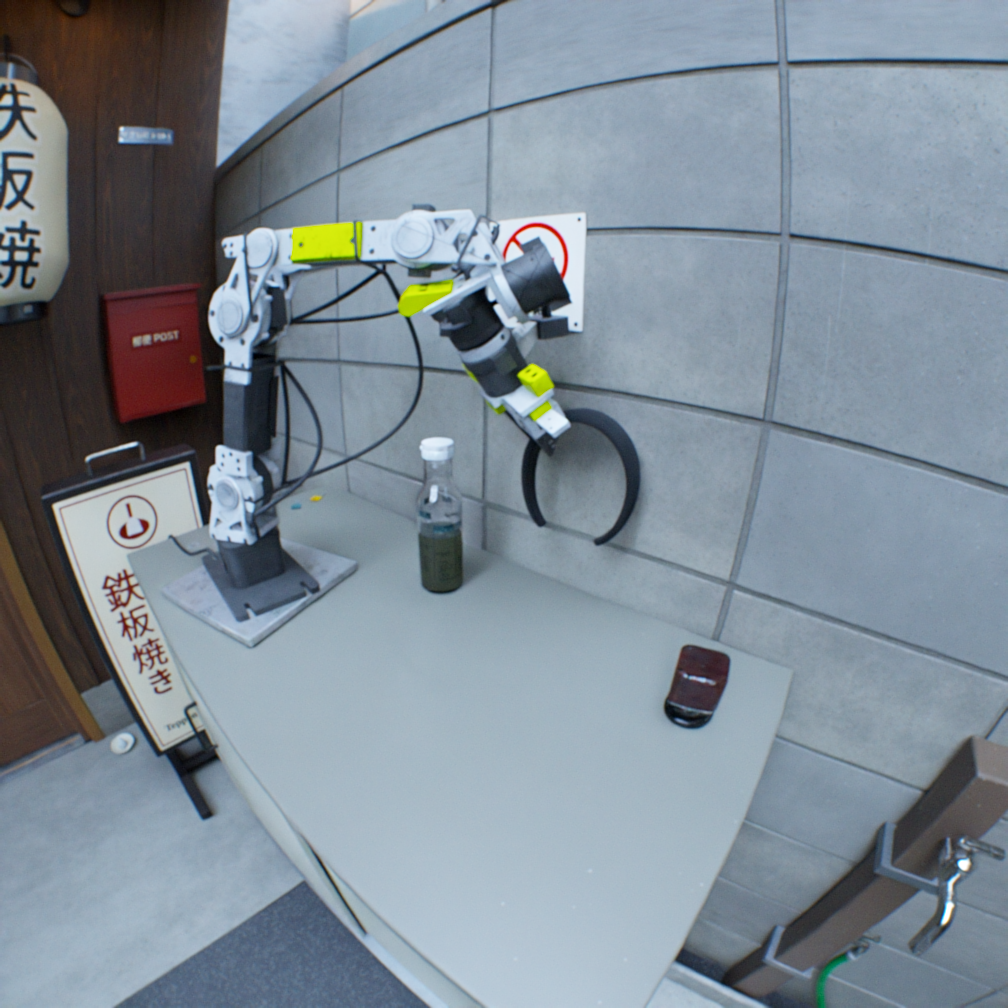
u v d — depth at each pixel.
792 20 0.266
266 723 0.416
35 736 1.071
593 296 0.534
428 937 0.241
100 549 0.837
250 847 1.003
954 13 0.178
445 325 0.425
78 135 0.735
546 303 0.436
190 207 1.084
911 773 0.408
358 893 0.268
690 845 0.305
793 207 0.355
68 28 0.577
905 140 0.258
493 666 0.523
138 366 1.051
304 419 1.062
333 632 0.565
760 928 0.626
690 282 0.455
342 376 0.912
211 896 0.837
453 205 0.615
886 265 0.318
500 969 0.221
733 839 0.305
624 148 0.439
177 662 0.803
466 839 0.321
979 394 0.294
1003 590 0.311
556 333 0.508
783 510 0.465
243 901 0.848
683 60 0.352
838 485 0.417
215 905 0.817
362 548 0.774
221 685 0.456
